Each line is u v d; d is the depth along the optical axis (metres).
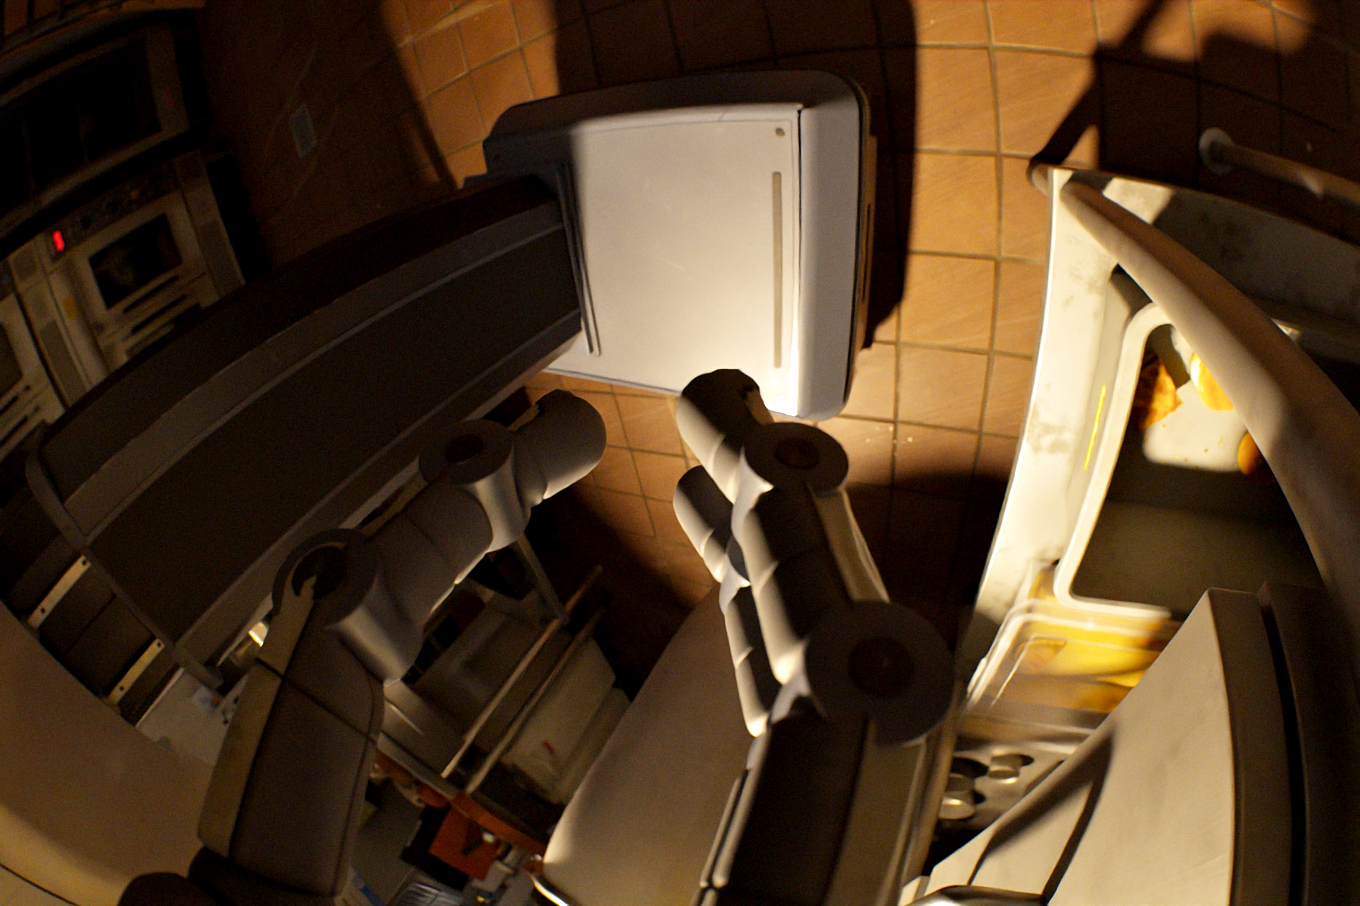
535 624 1.473
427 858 1.260
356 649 0.063
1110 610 0.426
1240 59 0.230
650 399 1.142
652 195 0.564
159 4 0.660
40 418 0.796
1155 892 0.054
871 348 0.827
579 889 0.672
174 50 0.929
